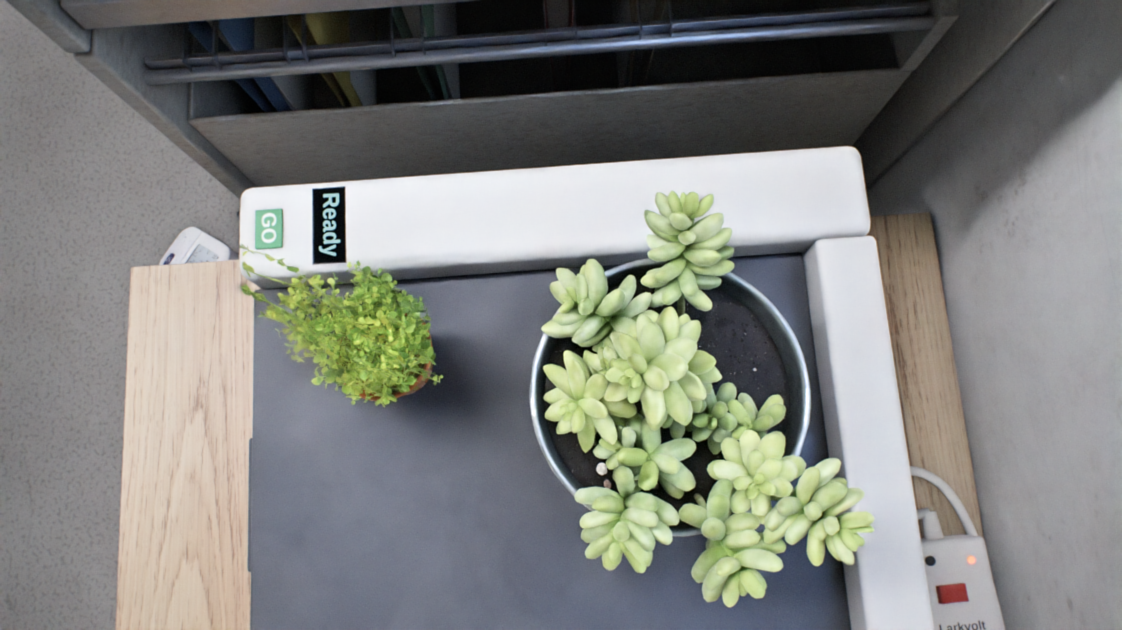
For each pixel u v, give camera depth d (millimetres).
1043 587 562
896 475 426
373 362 406
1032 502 569
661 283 365
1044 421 548
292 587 447
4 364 1436
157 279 688
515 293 478
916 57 584
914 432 647
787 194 459
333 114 612
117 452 1400
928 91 664
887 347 440
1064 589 538
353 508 455
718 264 354
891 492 425
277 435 464
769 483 330
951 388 653
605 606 441
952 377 655
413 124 637
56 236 1482
